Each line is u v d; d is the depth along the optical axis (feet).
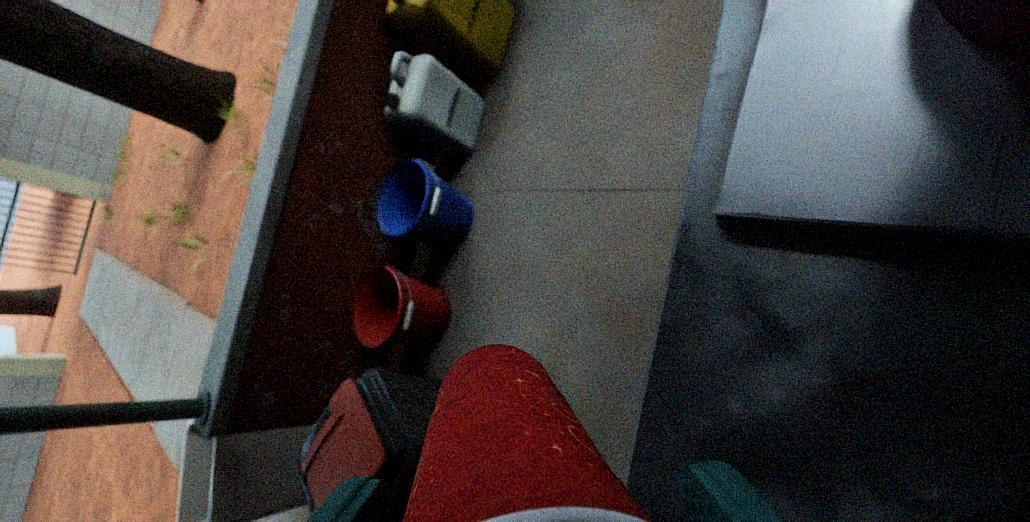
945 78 0.626
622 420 3.428
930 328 0.624
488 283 4.581
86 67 9.215
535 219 4.336
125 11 20.869
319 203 4.374
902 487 0.614
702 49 3.555
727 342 0.786
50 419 3.118
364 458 2.792
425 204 4.154
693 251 0.852
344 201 4.592
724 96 0.868
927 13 0.652
